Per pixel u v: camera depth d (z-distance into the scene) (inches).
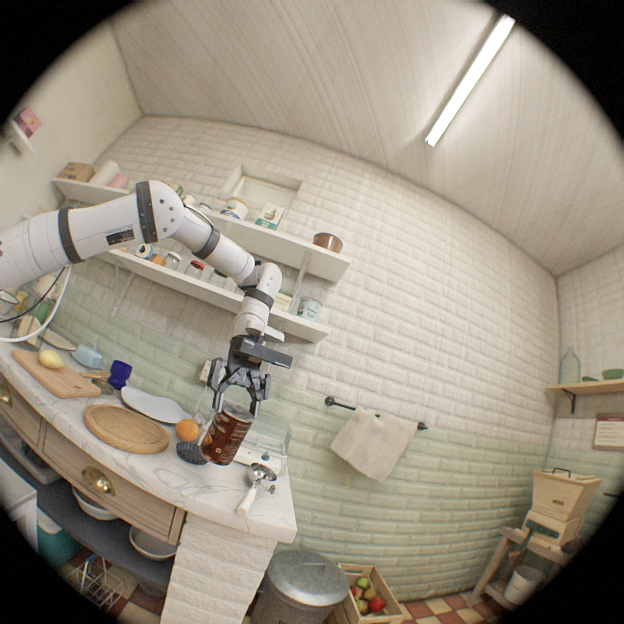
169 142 48.61
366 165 53.81
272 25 25.40
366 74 32.47
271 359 17.64
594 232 34.93
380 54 27.45
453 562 31.80
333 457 36.39
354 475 35.94
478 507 36.01
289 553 27.28
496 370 44.66
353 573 29.46
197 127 51.18
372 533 33.12
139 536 18.22
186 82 40.09
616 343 30.42
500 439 40.82
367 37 24.81
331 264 37.94
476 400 42.21
